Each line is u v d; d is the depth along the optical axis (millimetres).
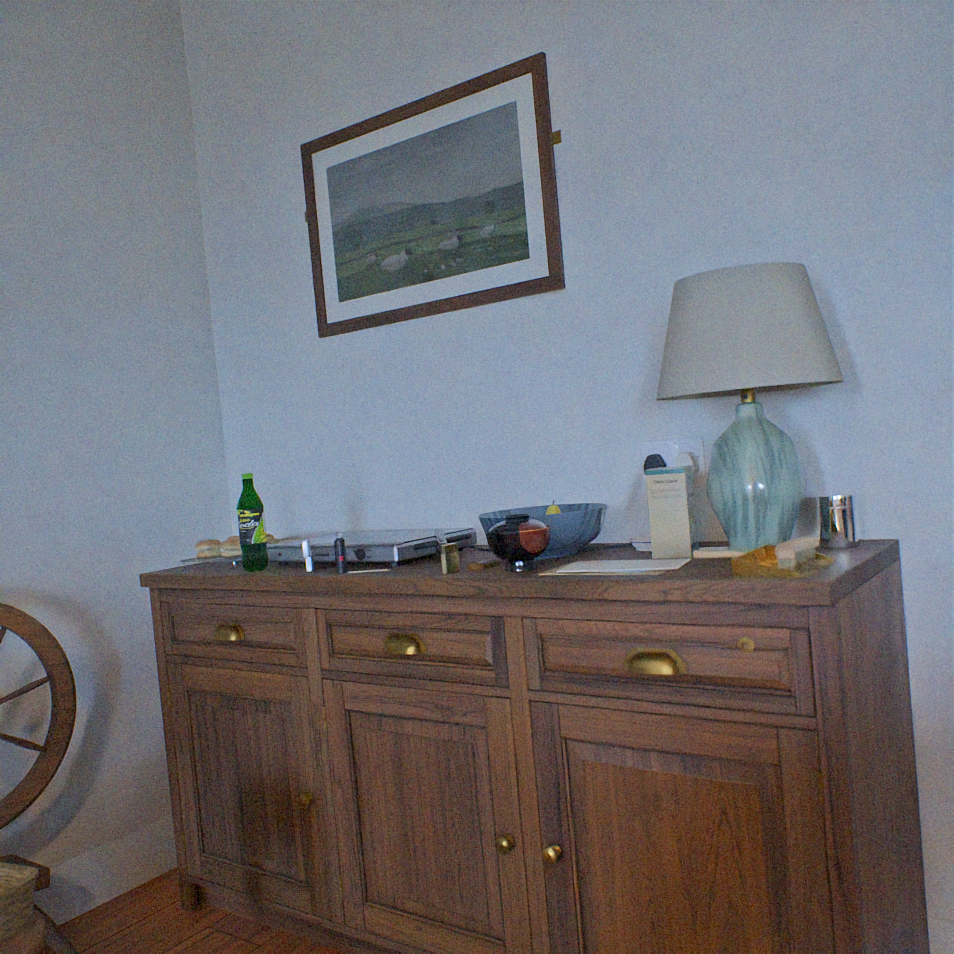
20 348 2355
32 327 2383
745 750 1444
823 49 1747
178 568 2361
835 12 1729
